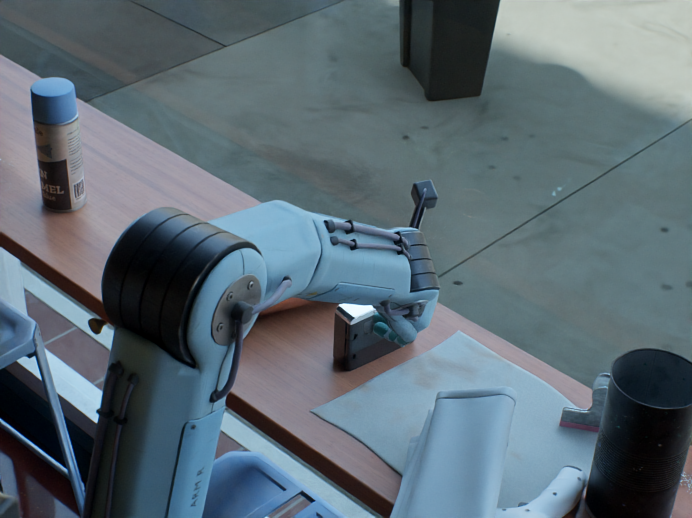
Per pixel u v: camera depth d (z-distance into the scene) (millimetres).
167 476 1006
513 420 1607
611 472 1419
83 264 1846
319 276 1092
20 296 2983
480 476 1409
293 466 2822
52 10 5045
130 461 999
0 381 3081
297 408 1611
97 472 1016
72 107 1870
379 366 1685
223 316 956
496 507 1415
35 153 2095
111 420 1000
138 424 986
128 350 974
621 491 1421
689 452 1573
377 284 1205
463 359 1702
